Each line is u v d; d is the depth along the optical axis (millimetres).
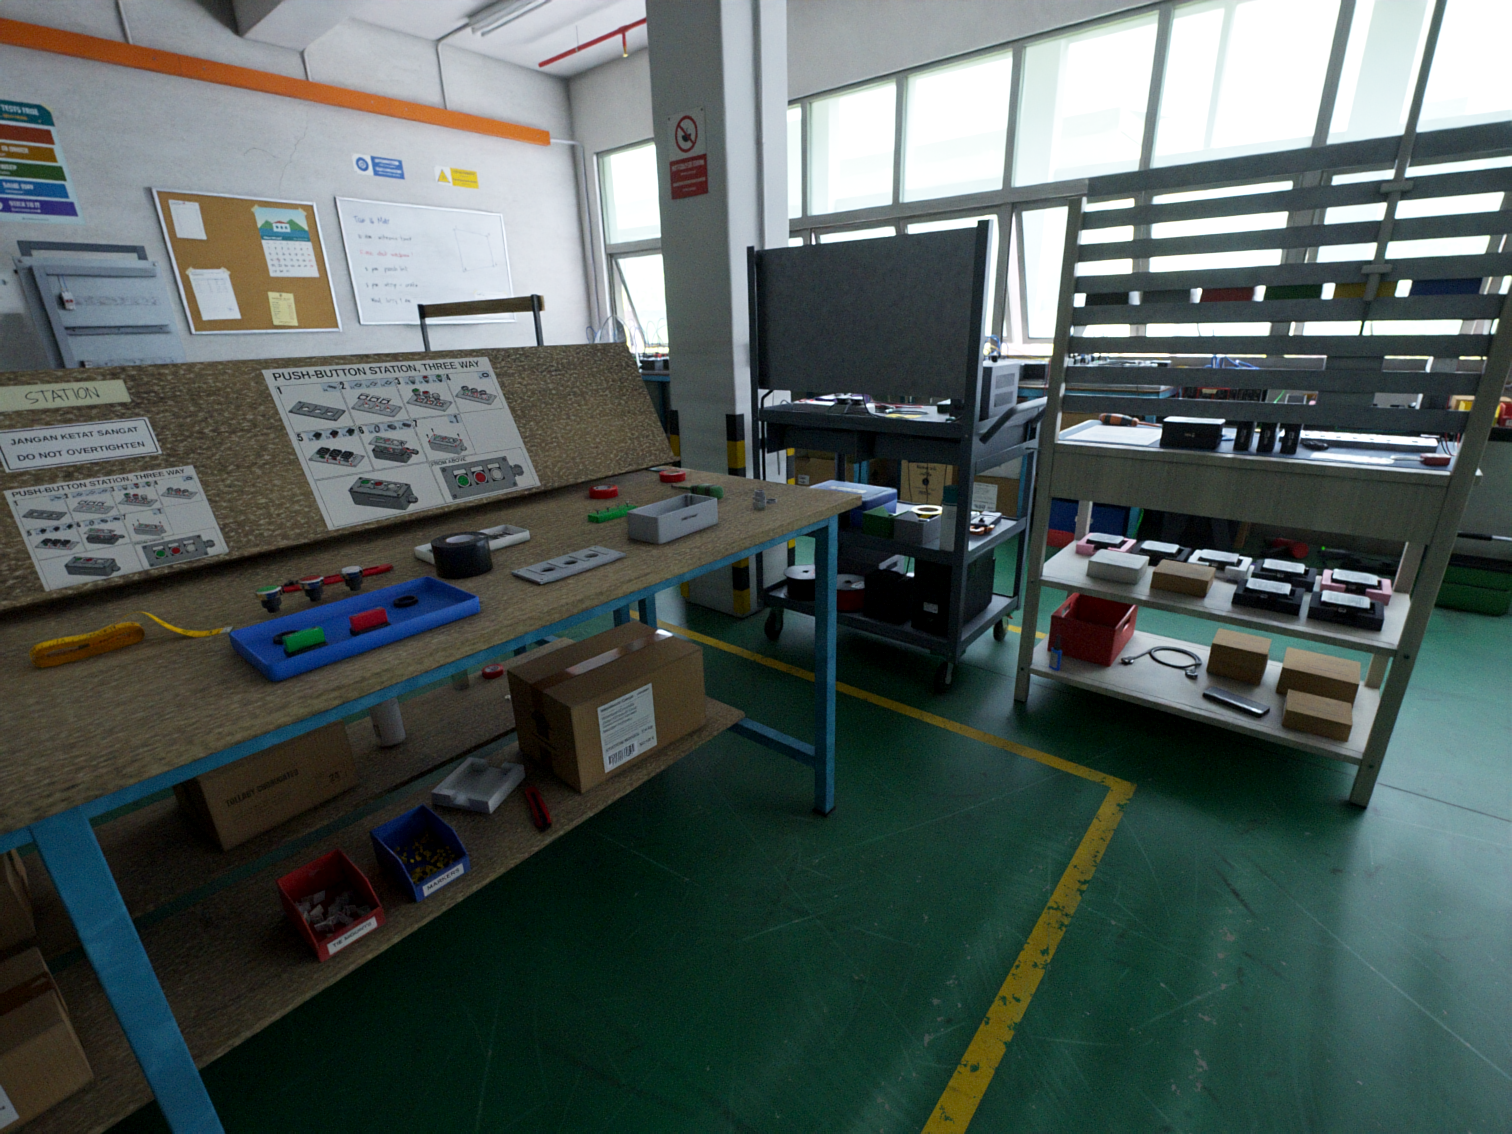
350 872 1268
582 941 1376
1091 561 2031
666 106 2385
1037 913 1412
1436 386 1416
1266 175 1493
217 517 1083
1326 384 1526
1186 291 1649
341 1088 1115
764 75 2351
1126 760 1891
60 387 996
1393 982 1243
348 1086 1118
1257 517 1657
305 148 4681
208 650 810
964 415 1927
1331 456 1613
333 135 4788
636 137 5703
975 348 1857
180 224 4261
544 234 6135
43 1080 913
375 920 1195
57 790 565
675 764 1927
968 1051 1148
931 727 2070
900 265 1960
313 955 1150
